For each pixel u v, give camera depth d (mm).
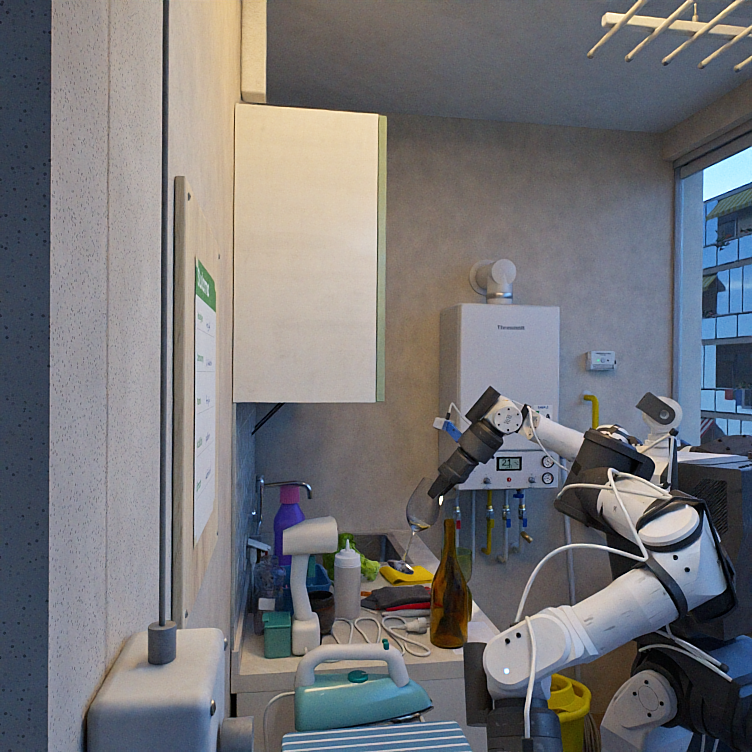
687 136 2638
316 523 1446
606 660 2788
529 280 2716
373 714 1233
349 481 2600
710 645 1112
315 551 1430
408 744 1129
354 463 2603
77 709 311
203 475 725
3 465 268
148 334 474
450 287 2661
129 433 416
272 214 1342
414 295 2637
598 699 2784
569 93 2423
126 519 410
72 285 299
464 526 2680
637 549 1138
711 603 790
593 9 1867
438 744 1130
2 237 267
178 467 583
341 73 2278
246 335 1335
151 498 490
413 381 2639
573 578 2632
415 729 1177
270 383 1344
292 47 2100
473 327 2367
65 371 290
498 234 2692
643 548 793
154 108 490
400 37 2031
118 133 382
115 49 373
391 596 1755
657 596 766
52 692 276
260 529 2151
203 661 368
